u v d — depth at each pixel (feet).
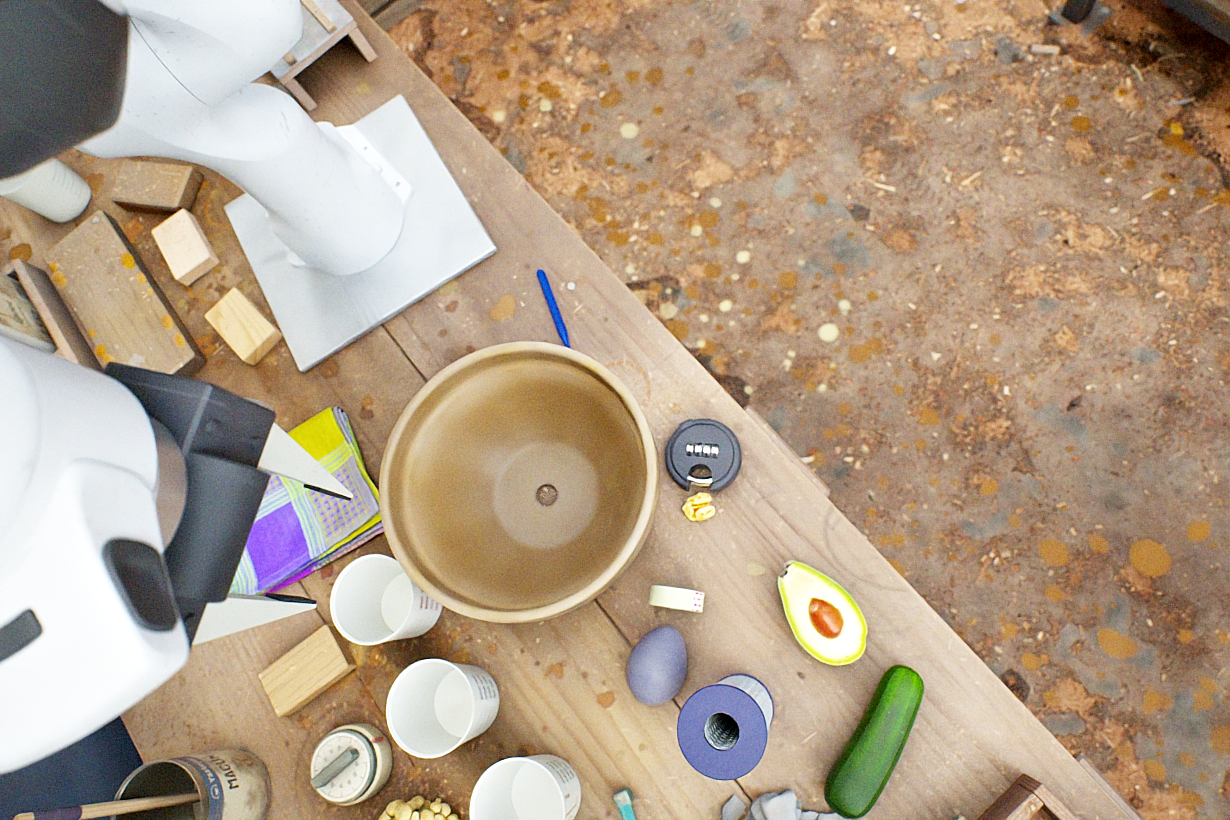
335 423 3.191
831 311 5.924
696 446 2.877
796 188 6.259
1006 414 5.480
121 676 0.769
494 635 2.917
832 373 5.793
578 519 2.946
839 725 2.617
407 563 2.616
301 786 2.899
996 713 2.540
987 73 6.219
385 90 3.730
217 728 3.022
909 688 2.485
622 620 2.845
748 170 6.384
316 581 3.110
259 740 2.978
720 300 6.119
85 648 0.768
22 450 0.746
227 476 1.020
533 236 3.356
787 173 6.310
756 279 6.109
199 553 0.998
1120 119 5.910
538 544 2.948
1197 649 4.879
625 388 2.638
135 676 0.773
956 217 5.942
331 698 2.969
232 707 3.034
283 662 2.961
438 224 3.421
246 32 2.370
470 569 2.785
